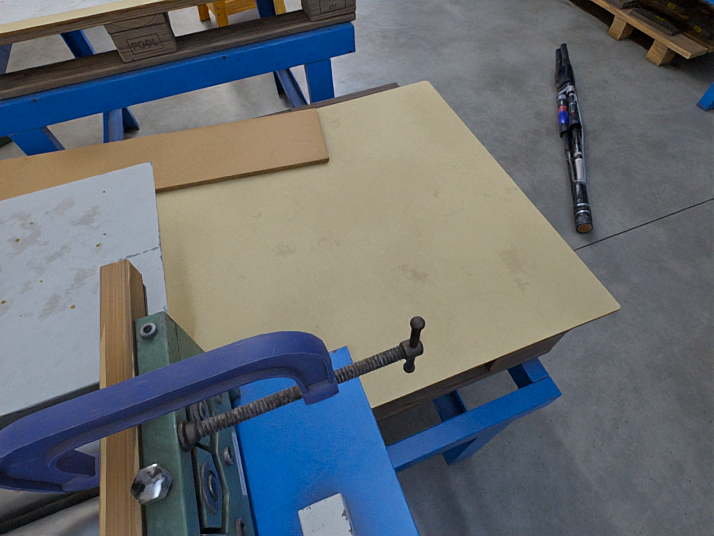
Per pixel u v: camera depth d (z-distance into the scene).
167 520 0.248
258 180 0.900
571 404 1.243
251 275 0.755
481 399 1.262
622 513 1.078
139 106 2.240
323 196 0.864
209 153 0.942
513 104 2.120
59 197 0.541
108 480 0.256
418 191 0.862
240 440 0.471
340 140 0.969
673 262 1.523
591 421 1.213
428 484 1.134
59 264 0.474
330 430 0.473
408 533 0.413
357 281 0.738
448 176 0.884
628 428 1.198
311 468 0.451
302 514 0.384
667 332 1.365
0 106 1.019
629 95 2.125
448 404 1.092
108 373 0.297
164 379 0.211
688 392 1.250
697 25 2.185
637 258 1.540
